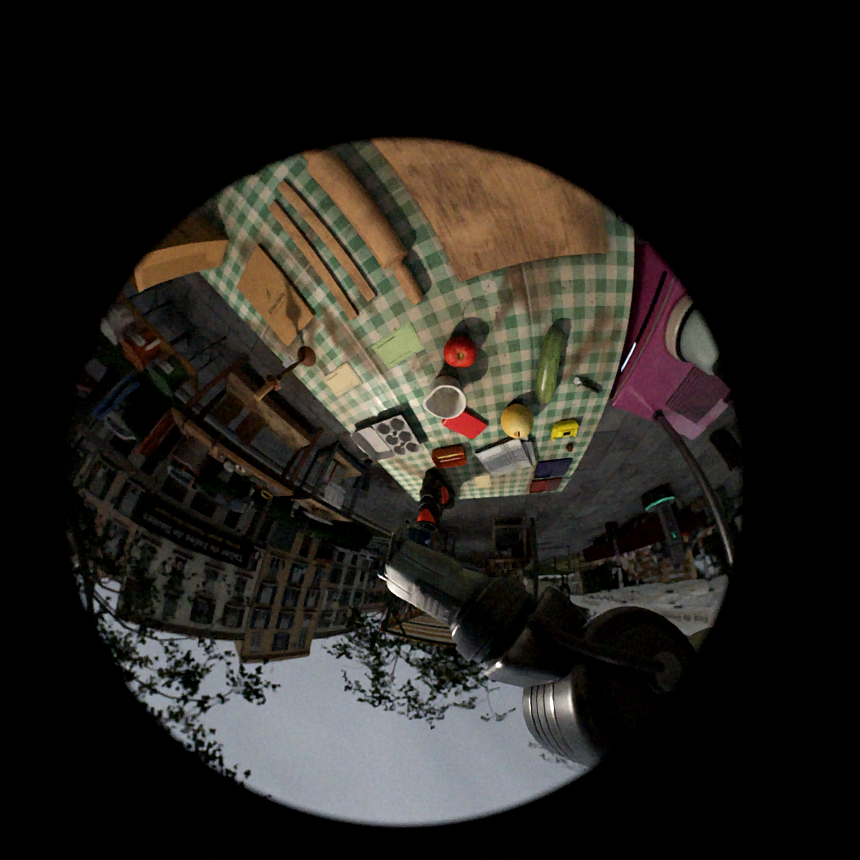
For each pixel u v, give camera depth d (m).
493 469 0.541
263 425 1.257
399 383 0.360
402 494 2.681
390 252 0.107
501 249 0.082
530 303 0.143
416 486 0.810
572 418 0.294
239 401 1.000
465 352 0.224
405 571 0.118
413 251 0.118
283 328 0.235
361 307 0.212
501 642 0.056
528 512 2.227
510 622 0.059
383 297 0.194
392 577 0.129
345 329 0.253
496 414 0.372
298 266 0.127
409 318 0.225
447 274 0.144
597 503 1.645
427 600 0.104
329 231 0.080
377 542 8.830
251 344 0.756
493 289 0.146
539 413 0.325
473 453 0.523
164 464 0.529
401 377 0.345
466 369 0.295
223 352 0.759
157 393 0.877
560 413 0.299
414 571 0.115
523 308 0.155
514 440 0.397
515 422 0.306
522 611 0.064
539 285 0.111
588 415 0.264
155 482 0.456
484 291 0.154
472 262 0.113
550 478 0.521
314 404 1.314
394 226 0.083
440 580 0.103
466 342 0.213
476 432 0.429
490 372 0.284
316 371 0.350
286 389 1.172
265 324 0.222
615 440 0.784
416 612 3.583
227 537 0.960
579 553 5.527
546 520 2.554
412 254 0.123
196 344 0.599
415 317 0.222
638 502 1.244
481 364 0.275
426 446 0.545
